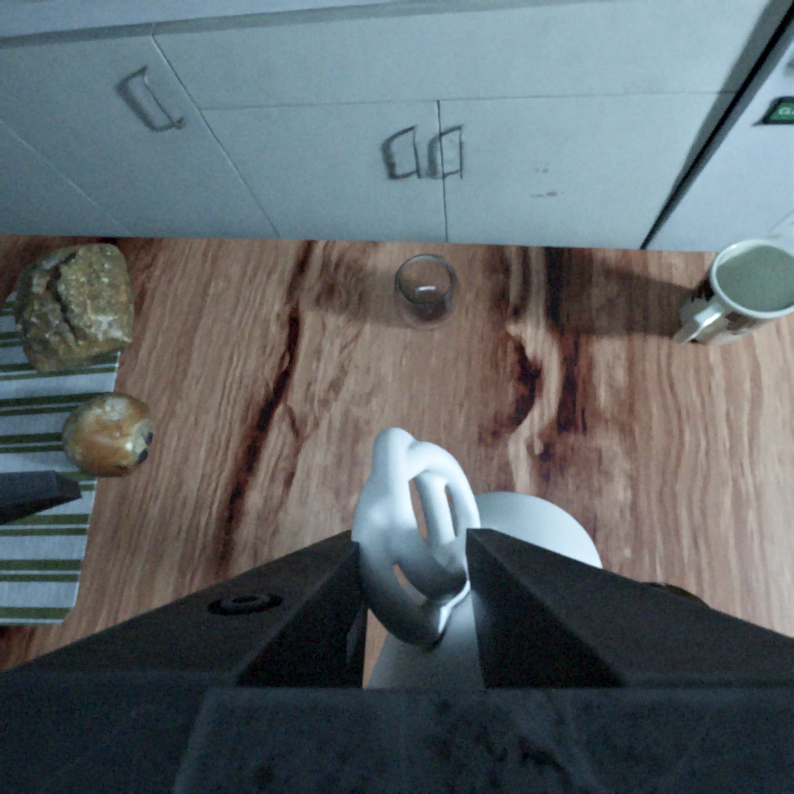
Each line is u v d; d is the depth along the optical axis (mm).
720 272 442
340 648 72
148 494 514
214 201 1073
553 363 487
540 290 515
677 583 406
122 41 707
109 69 759
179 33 683
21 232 1343
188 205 1102
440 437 482
